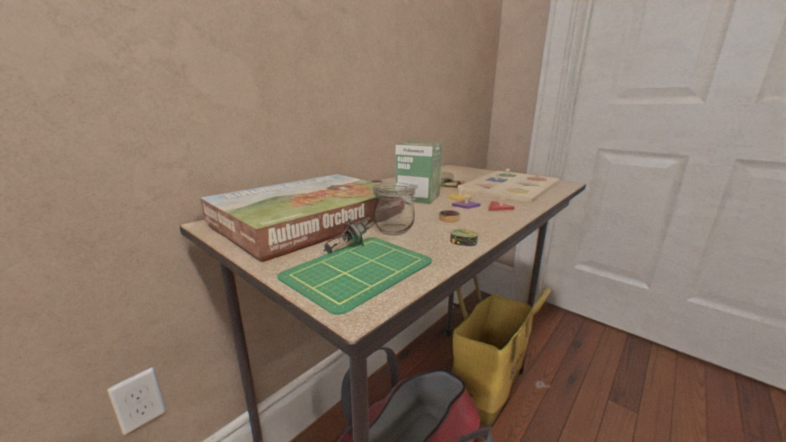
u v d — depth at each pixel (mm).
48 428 549
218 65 618
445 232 580
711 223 1154
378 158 998
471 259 479
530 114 1380
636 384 1164
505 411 1055
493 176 987
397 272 433
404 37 969
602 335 1411
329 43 785
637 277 1348
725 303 1188
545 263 1544
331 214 528
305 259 474
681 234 1215
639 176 1258
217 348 741
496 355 912
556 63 1258
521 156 1447
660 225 1257
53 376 538
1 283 473
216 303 716
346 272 432
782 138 1002
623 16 1174
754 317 1144
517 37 1341
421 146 705
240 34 635
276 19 680
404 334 1307
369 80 904
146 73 542
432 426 1000
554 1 1210
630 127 1238
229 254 487
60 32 462
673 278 1264
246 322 782
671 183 1205
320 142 827
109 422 613
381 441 938
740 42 1011
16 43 436
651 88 1174
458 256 488
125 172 550
